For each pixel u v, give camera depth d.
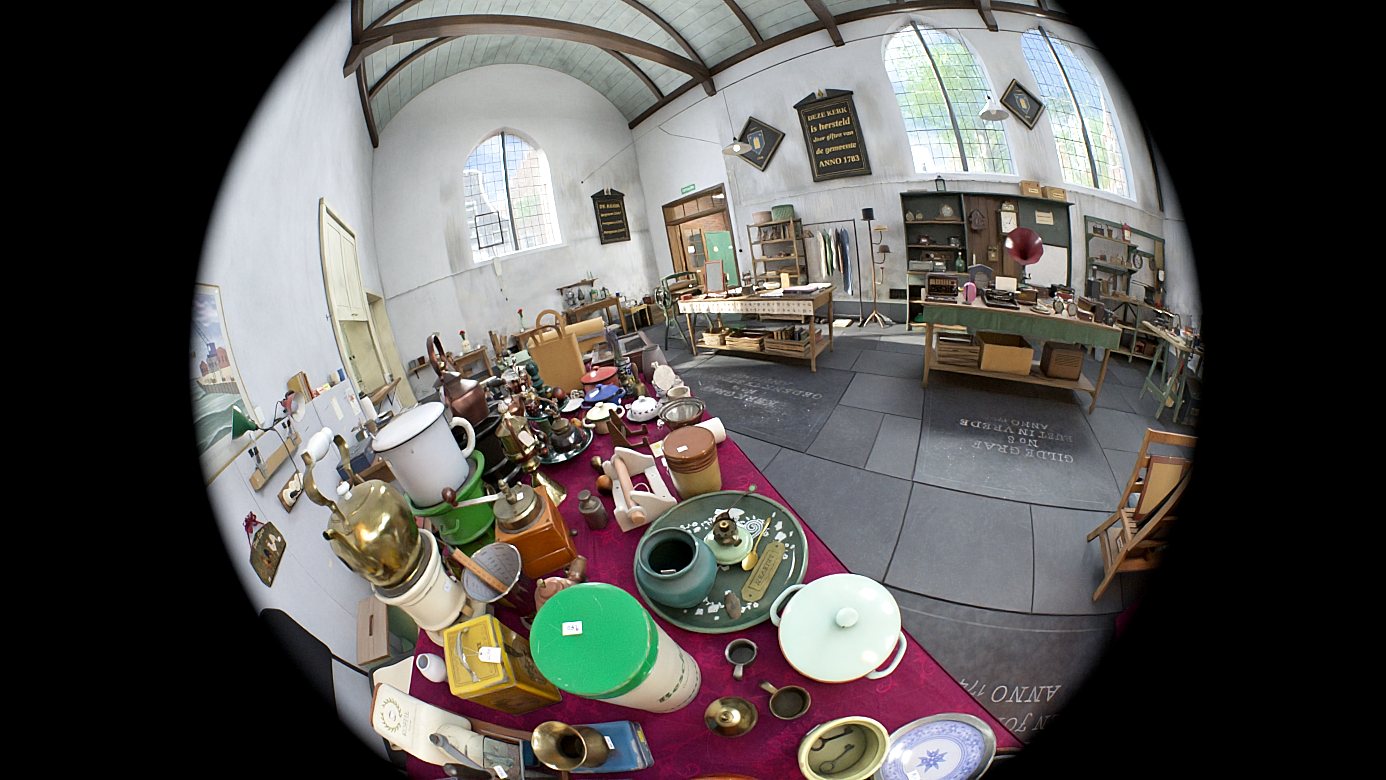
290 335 0.464
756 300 2.825
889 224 3.231
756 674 0.222
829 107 2.930
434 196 3.030
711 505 0.542
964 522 0.833
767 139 3.835
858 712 0.123
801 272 4.286
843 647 0.185
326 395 0.741
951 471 1.143
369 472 0.746
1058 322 0.912
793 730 0.127
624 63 3.794
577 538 0.505
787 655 0.204
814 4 1.592
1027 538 0.535
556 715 0.149
